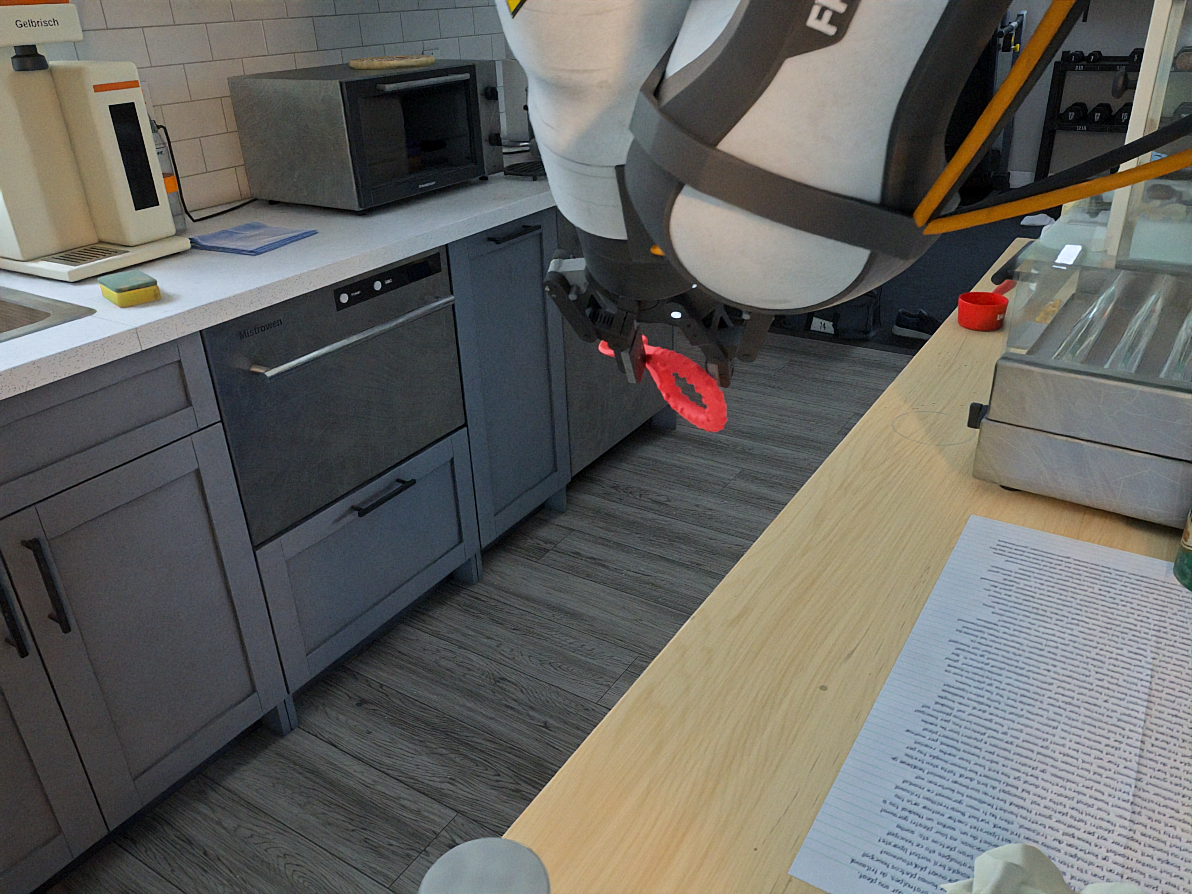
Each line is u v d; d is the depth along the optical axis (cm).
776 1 22.7
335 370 173.3
